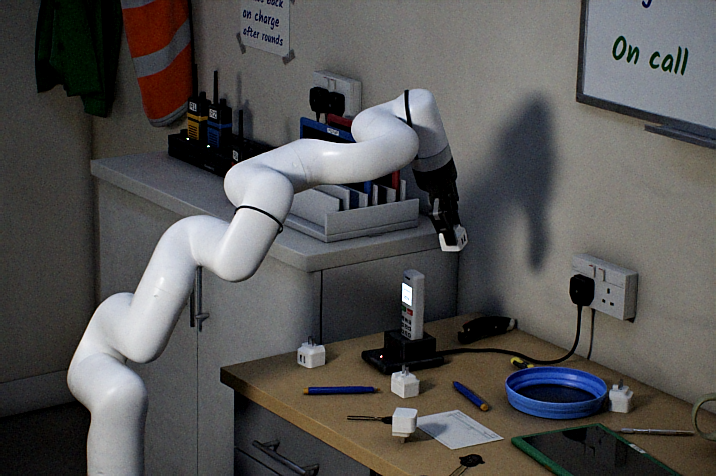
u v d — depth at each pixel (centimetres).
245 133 446.6
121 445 307.0
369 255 370.1
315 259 362.5
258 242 303.2
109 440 306.4
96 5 482.8
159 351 307.5
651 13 326.5
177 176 418.2
